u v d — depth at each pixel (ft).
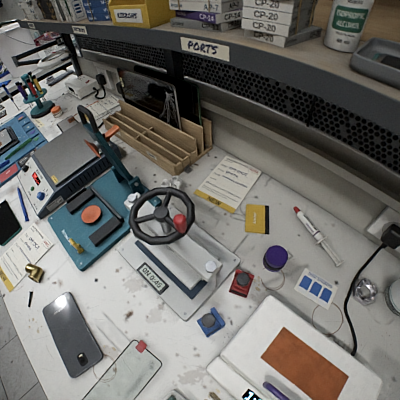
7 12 7.319
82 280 1.401
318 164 1.391
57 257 1.508
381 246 1.237
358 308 1.158
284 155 1.560
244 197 1.712
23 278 1.414
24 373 2.984
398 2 0.630
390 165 1.139
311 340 0.935
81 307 1.293
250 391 0.877
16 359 3.110
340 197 1.409
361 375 0.808
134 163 2.016
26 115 2.810
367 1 0.552
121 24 1.063
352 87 0.528
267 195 1.708
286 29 0.648
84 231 1.581
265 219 1.578
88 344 1.135
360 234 1.445
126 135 2.068
